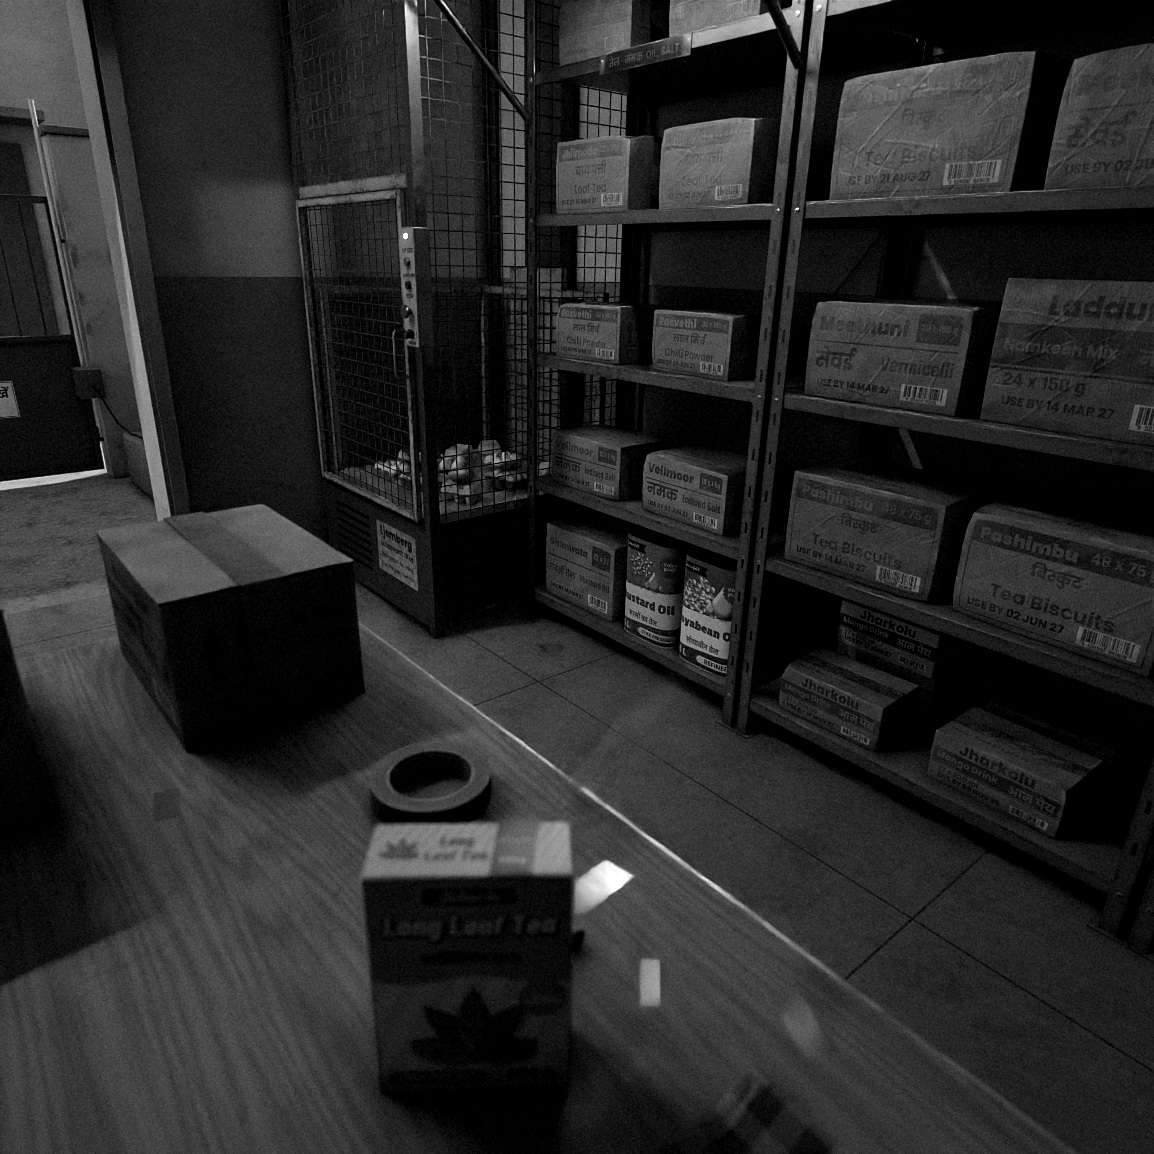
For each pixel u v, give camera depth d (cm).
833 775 217.6
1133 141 138.9
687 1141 46.6
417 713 90.6
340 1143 46.5
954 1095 49.9
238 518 102.3
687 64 227.6
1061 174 148.4
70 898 63.8
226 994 55.7
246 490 324.3
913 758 204.5
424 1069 48.8
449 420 374.4
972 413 177.1
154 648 83.8
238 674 84.2
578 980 57.4
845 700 209.6
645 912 63.5
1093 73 141.4
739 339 215.5
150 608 80.8
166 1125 47.3
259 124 289.1
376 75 309.5
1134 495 191.2
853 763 207.9
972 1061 139.8
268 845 69.9
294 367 322.1
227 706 84.5
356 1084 49.8
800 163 182.3
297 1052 51.8
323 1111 48.2
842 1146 46.9
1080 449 151.7
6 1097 48.7
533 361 273.3
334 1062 51.2
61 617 302.8
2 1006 54.6
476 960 45.7
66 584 333.0
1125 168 140.7
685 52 199.5
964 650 224.5
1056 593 164.7
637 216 223.7
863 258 229.9
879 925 168.3
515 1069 49.1
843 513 197.5
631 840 71.3
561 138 301.6
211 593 80.0
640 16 216.7
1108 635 158.8
